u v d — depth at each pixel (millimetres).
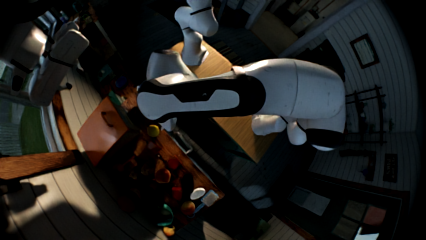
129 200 375
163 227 484
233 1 1243
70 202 162
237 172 1464
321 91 98
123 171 467
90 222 186
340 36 425
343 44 463
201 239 666
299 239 731
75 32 67
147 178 526
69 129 325
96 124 329
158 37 1337
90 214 212
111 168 487
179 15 346
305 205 1097
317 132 165
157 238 399
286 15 1807
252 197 1497
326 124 146
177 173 558
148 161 533
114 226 268
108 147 338
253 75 126
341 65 679
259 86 123
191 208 494
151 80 184
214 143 1422
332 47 611
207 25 355
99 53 839
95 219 216
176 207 545
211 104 153
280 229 1097
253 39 1668
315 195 1076
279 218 1274
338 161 1069
